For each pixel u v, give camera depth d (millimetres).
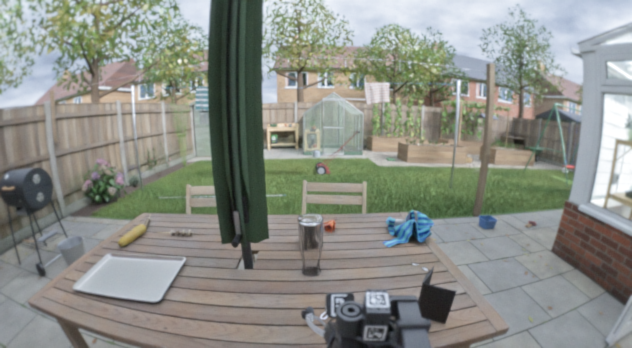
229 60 686
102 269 734
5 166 1651
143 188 4247
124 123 4432
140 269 778
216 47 673
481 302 637
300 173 5491
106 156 3920
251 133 772
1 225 1571
